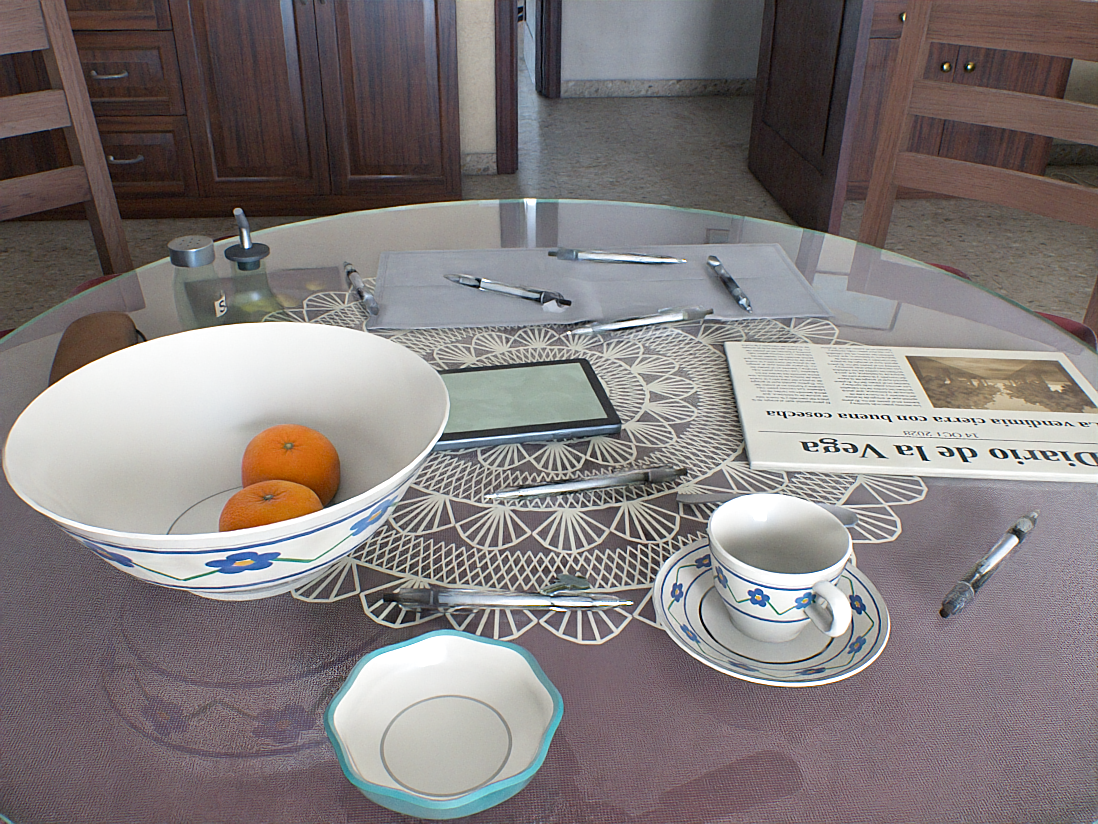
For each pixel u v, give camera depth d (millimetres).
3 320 2734
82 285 1067
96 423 642
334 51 3239
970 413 783
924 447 739
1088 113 1433
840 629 511
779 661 546
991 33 1500
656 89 5109
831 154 3094
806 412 783
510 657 520
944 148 3612
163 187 3408
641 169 4006
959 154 3627
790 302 983
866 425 766
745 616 546
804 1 3301
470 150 3895
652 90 5110
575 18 4927
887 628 552
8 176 3357
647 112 4831
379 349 686
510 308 966
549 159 4122
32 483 557
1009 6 1473
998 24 1490
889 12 3370
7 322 2723
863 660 533
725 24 4994
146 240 3276
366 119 3351
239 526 577
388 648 519
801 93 3358
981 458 726
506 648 521
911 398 803
